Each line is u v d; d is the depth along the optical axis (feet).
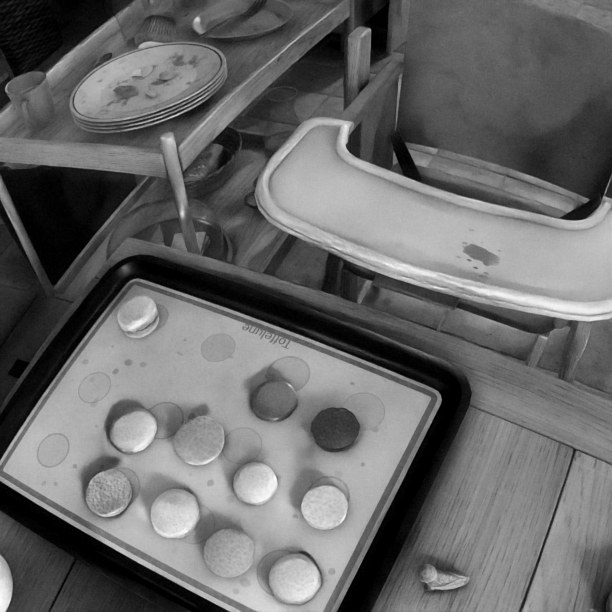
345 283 3.162
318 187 2.261
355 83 2.615
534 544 1.877
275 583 1.762
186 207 2.727
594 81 2.504
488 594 1.820
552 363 5.055
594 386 4.994
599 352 5.120
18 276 5.334
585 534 1.893
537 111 2.815
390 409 2.002
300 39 2.868
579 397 2.065
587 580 1.841
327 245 2.137
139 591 1.731
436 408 2.009
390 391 2.026
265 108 6.291
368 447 1.953
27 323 3.284
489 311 2.953
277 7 3.108
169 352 2.063
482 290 2.048
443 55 2.678
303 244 5.443
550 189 5.867
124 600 1.779
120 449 1.909
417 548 1.863
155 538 1.830
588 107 2.653
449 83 2.832
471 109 2.949
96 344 2.074
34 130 2.687
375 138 2.948
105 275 2.140
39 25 6.607
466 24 2.475
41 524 1.799
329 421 1.941
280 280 2.204
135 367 2.040
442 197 2.232
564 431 2.016
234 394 2.008
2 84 6.401
